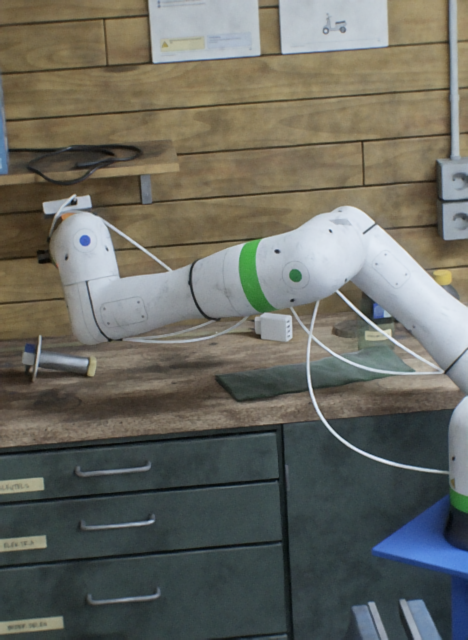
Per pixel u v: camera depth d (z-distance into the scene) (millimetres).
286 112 3645
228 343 3606
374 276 3121
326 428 3279
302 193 3699
